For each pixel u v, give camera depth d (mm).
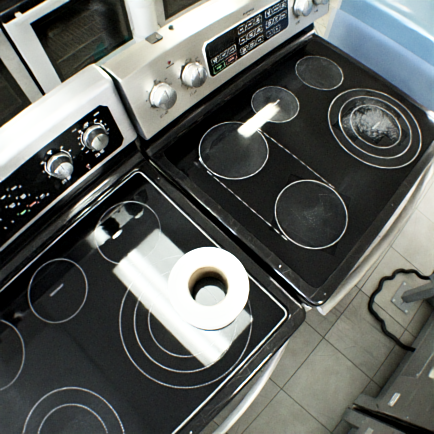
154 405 610
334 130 873
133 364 638
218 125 865
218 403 614
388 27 1057
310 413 1401
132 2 1374
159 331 666
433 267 1681
